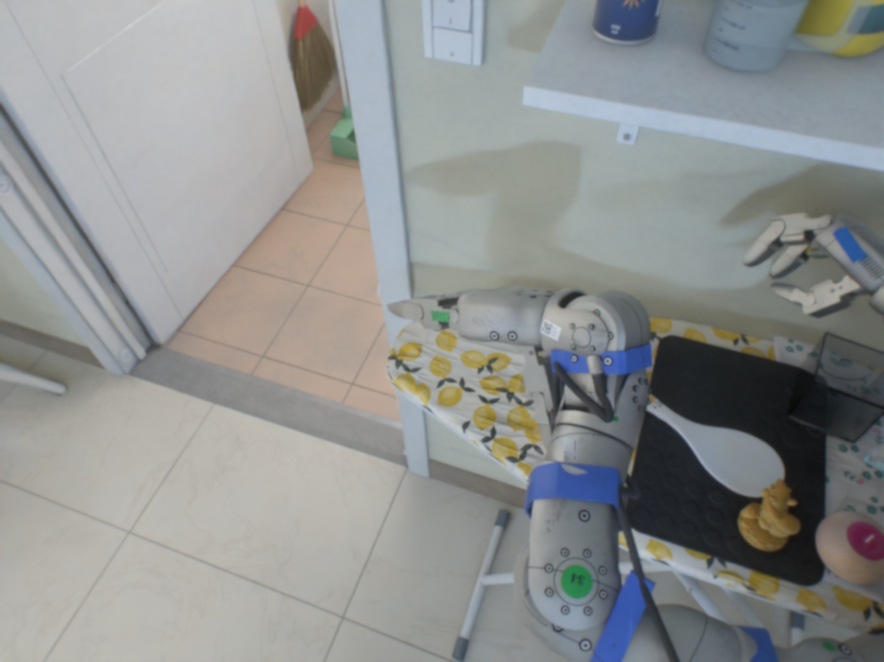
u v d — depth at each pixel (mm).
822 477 723
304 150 2378
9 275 1685
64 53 1397
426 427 1509
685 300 914
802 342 839
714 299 894
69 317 1728
